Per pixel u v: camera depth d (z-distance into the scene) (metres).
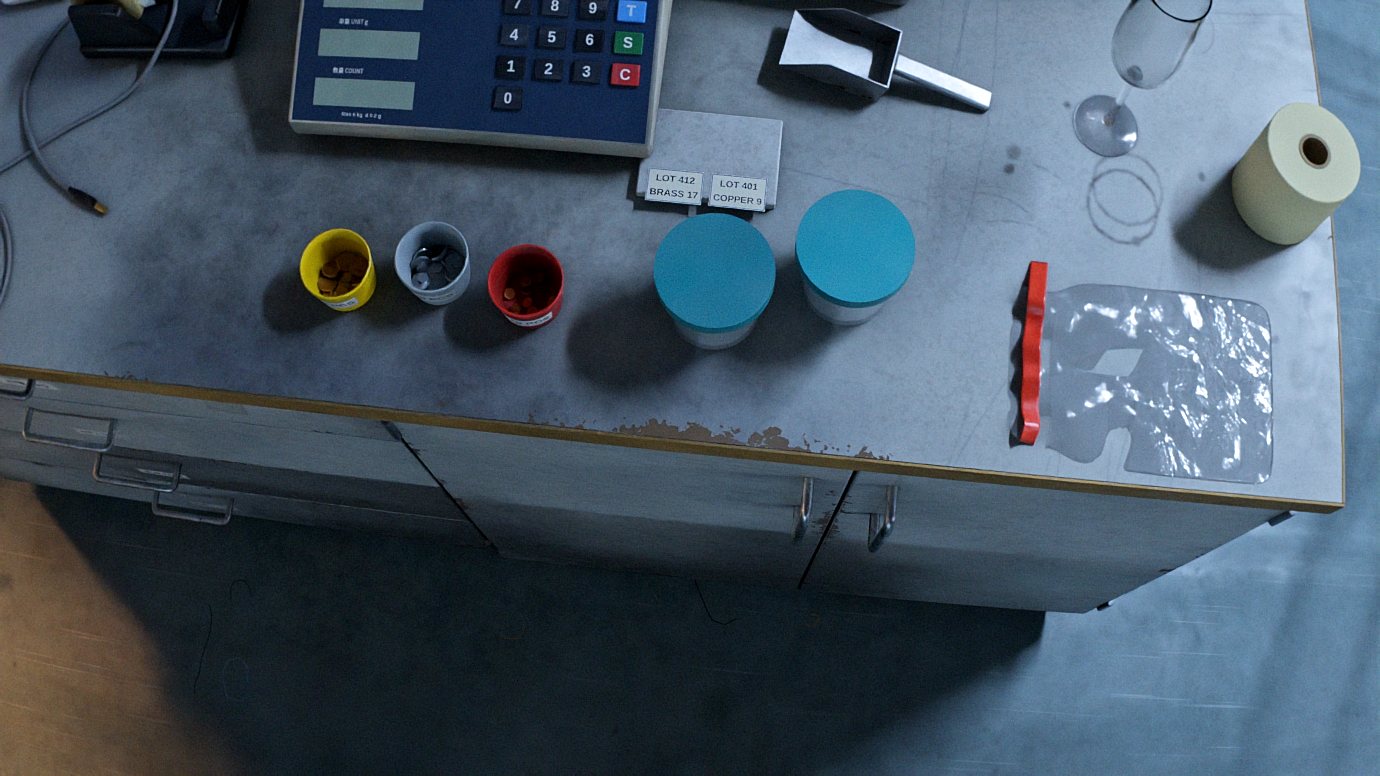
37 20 1.127
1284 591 1.863
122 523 1.912
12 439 1.503
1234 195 1.056
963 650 1.851
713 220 0.979
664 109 1.074
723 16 1.108
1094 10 1.110
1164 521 1.187
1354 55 2.113
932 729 1.822
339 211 1.065
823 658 1.852
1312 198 0.963
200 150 1.083
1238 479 0.995
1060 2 1.112
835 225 0.977
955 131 1.077
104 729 1.826
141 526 1.911
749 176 1.057
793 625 1.865
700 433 1.011
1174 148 1.073
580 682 1.847
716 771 1.811
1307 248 1.048
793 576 1.687
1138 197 1.061
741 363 1.026
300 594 1.882
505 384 1.023
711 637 1.862
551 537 1.604
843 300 0.962
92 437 1.416
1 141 1.092
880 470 1.024
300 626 1.870
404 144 1.080
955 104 1.084
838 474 1.139
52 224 1.068
